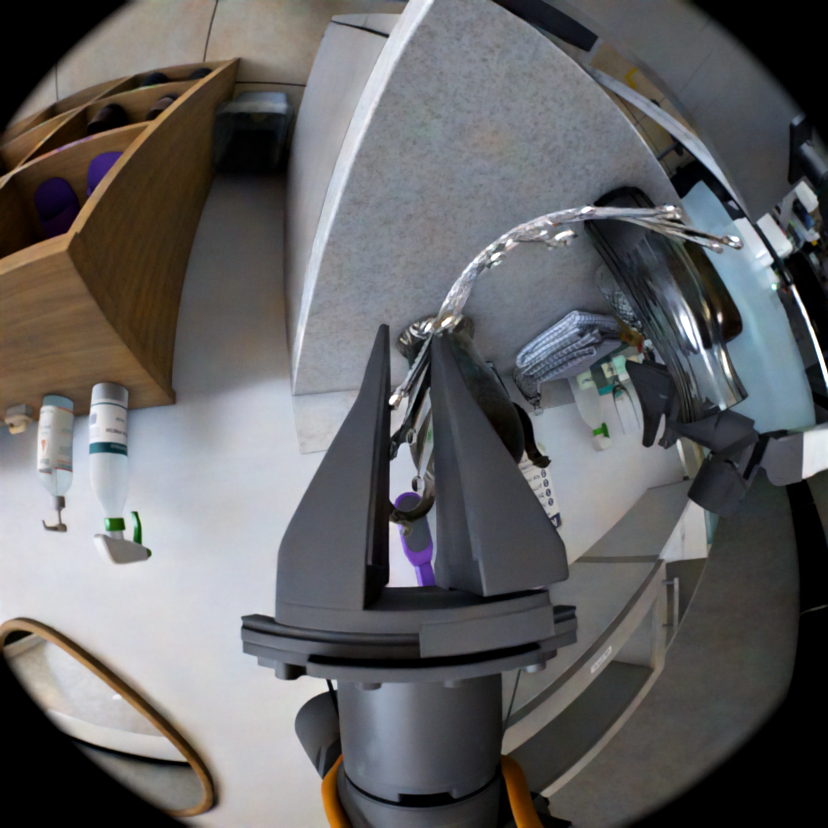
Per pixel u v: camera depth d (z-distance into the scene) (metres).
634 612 0.322
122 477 0.239
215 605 0.313
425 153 0.139
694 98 0.079
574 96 0.096
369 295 0.275
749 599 0.536
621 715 0.230
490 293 0.322
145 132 0.150
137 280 0.236
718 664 0.364
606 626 0.312
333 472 0.064
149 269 0.268
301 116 0.434
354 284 0.253
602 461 0.807
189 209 0.401
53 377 0.179
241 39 0.272
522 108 0.109
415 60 0.078
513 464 0.066
